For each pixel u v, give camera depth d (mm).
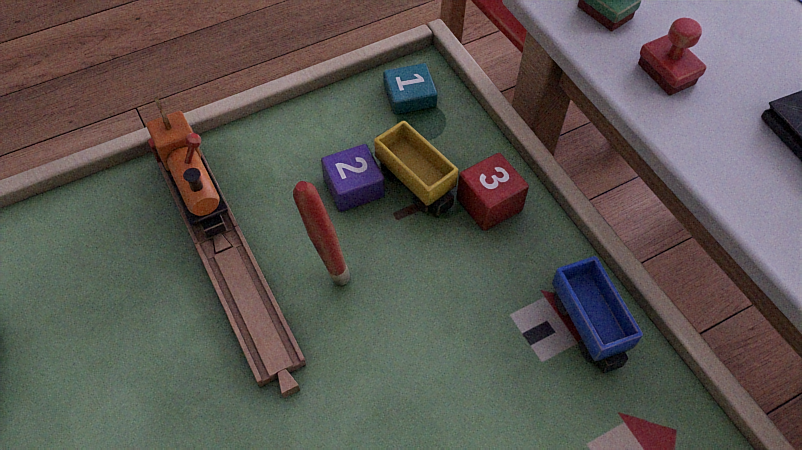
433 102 711
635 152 653
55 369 571
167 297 605
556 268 623
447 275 619
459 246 634
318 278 616
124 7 1448
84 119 1293
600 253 629
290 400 559
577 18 644
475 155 688
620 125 593
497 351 582
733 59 619
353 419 552
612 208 1201
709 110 588
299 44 1398
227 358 577
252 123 707
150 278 615
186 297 606
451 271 621
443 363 576
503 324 595
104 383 565
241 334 578
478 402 560
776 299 512
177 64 1367
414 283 614
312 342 585
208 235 614
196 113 692
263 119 710
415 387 566
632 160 662
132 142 672
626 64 615
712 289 1122
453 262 626
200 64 1367
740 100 594
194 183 576
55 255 626
